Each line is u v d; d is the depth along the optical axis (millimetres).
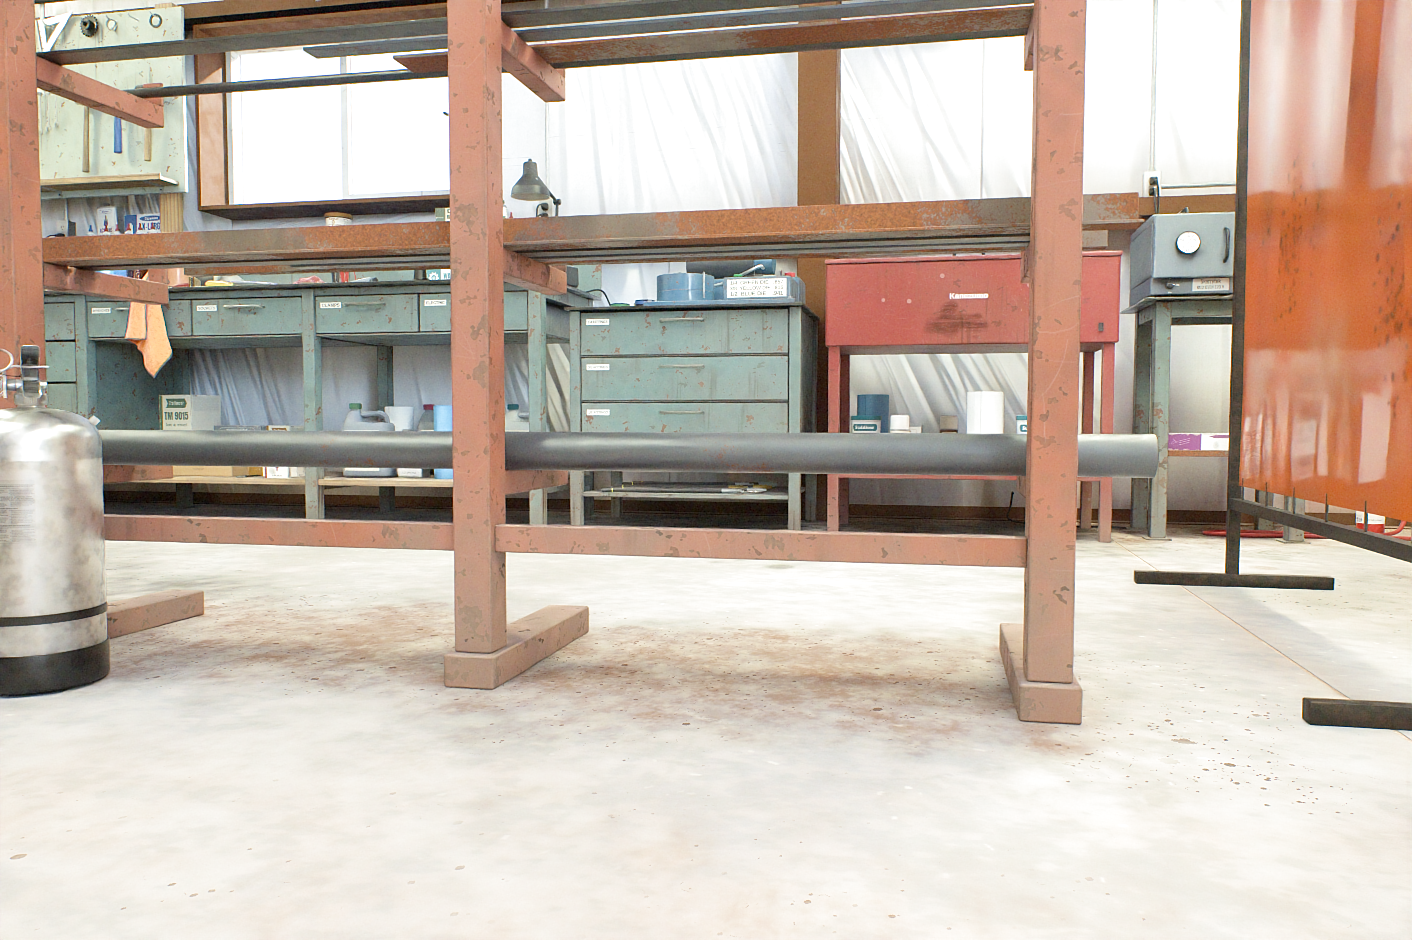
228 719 1369
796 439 1499
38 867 916
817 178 4049
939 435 1466
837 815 1040
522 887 878
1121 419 4056
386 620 2048
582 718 1377
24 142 1688
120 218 4839
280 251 1648
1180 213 3570
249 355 4833
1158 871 912
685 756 1222
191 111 4830
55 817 1031
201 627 1976
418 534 1562
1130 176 4012
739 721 1364
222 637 1885
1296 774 1163
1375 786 1125
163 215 4617
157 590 2403
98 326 4074
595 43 1663
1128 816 1038
